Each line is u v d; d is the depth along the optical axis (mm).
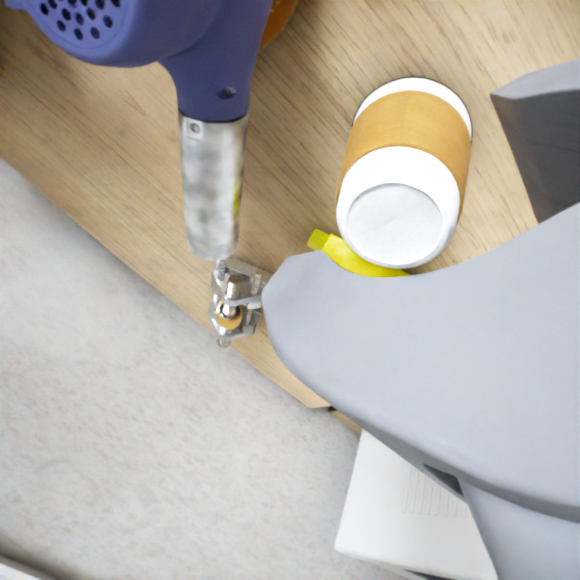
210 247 222
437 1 148
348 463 586
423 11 153
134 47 102
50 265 369
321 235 267
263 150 240
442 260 258
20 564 265
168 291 413
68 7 97
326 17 168
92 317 386
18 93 264
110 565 316
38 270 359
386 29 164
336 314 69
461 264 55
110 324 398
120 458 359
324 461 552
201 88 143
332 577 488
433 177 113
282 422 521
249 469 460
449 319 50
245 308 374
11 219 353
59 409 334
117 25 96
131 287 429
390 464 468
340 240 266
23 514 284
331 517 525
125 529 337
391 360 52
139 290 435
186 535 376
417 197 117
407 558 364
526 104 80
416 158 117
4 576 240
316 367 63
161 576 343
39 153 310
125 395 385
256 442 481
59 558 290
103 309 397
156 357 424
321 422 574
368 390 52
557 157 84
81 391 354
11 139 307
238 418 474
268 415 509
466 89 172
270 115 219
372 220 129
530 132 86
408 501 413
